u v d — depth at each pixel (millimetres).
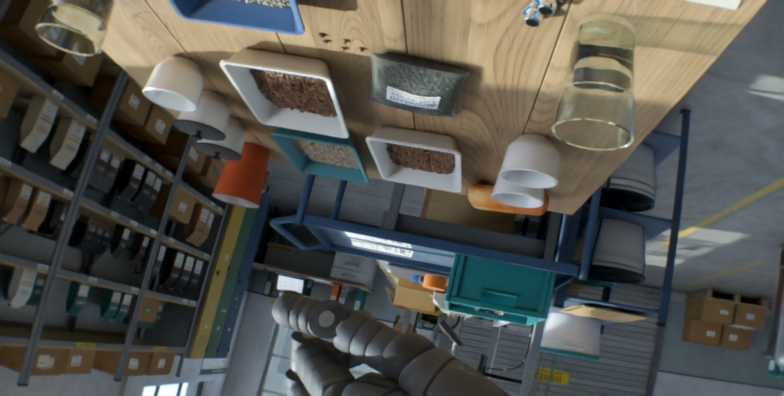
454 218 3583
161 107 3644
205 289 4901
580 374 6814
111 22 785
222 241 5001
